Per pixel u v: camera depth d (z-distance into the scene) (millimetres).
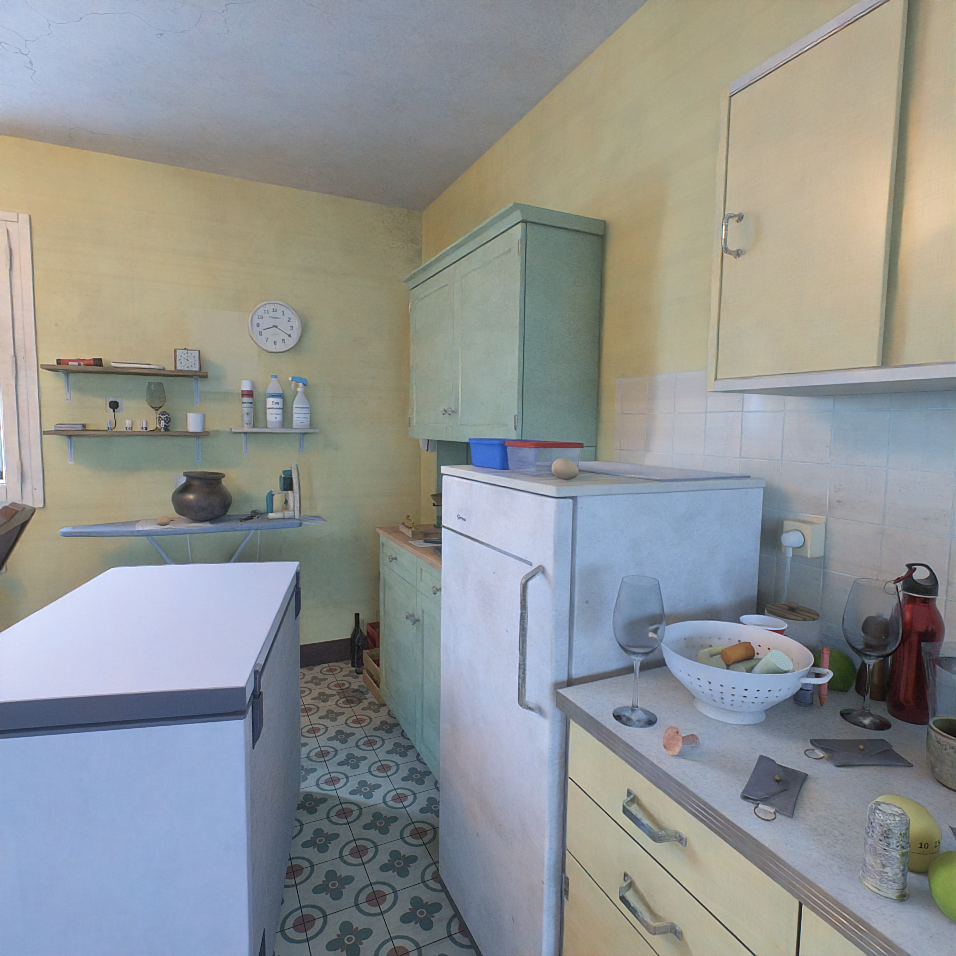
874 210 847
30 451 2593
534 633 1133
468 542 1403
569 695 1014
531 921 1171
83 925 1066
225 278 2880
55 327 2602
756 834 672
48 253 2568
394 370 3290
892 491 1090
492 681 1304
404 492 3378
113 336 2699
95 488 2719
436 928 1558
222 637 1328
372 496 3297
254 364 2971
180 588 1708
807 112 935
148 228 2722
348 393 3189
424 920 1582
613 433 1819
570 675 1113
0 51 1905
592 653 1121
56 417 2631
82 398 2668
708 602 1246
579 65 1931
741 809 716
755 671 903
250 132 2413
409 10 1689
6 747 1014
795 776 775
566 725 1125
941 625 911
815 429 1223
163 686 1077
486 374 1952
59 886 1052
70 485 2676
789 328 972
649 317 1662
